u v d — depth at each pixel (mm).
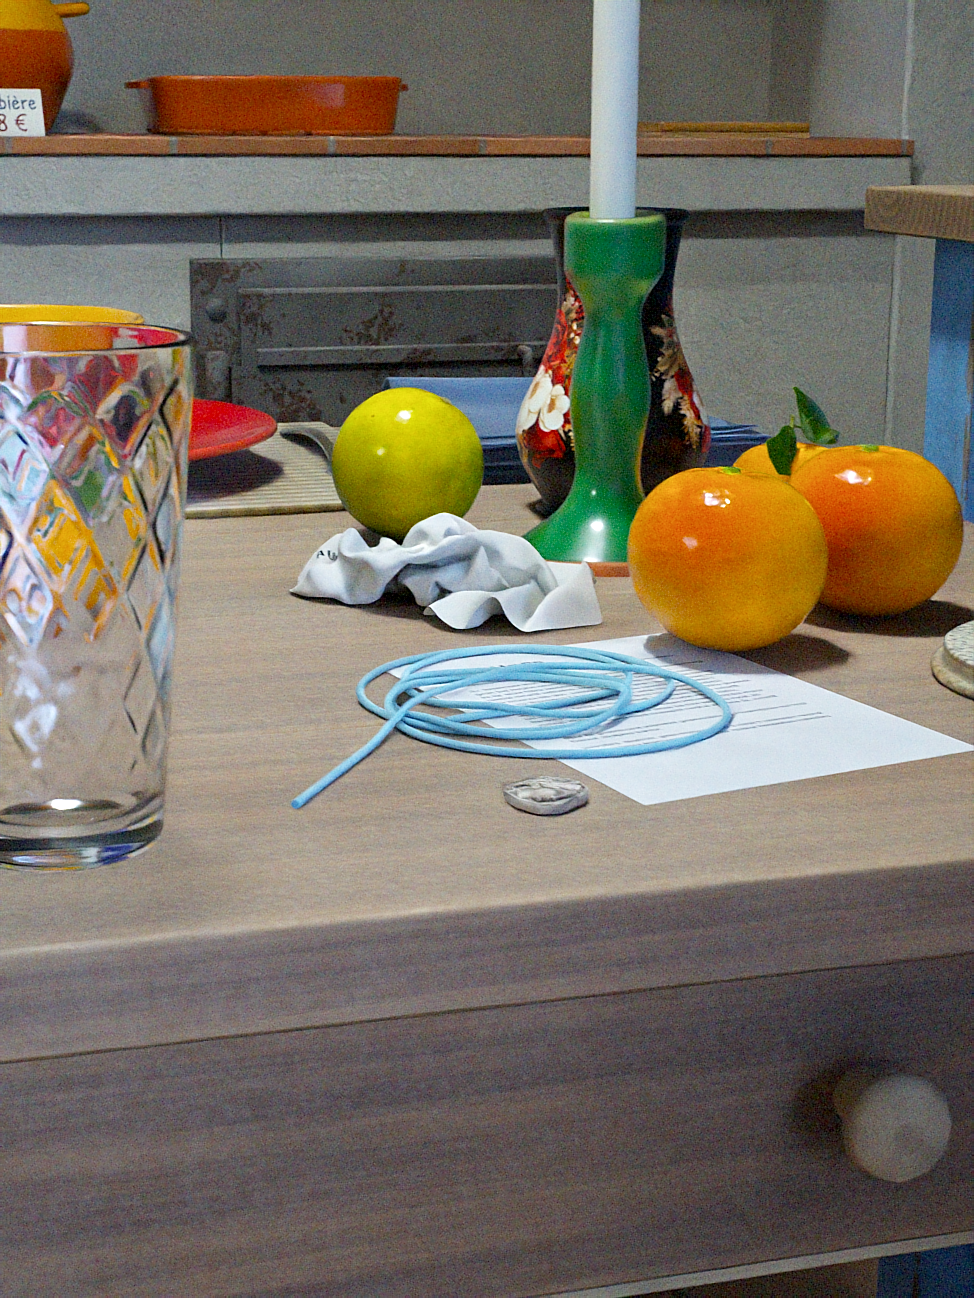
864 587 836
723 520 770
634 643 820
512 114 2720
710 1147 628
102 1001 526
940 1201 656
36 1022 523
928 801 634
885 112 2504
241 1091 581
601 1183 620
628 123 925
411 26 2658
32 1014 522
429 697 729
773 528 772
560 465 1051
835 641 826
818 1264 674
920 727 710
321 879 566
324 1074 587
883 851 591
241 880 565
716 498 775
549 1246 620
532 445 1060
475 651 798
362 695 735
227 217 2277
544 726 698
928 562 835
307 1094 587
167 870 572
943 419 1434
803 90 2710
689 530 773
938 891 587
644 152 2350
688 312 2448
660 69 2761
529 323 2344
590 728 700
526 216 2368
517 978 557
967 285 1393
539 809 618
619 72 919
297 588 892
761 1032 624
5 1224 571
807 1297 1776
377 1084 593
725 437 1209
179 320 2287
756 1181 635
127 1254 583
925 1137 612
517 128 2726
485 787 644
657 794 638
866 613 852
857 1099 612
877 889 582
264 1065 582
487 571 853
